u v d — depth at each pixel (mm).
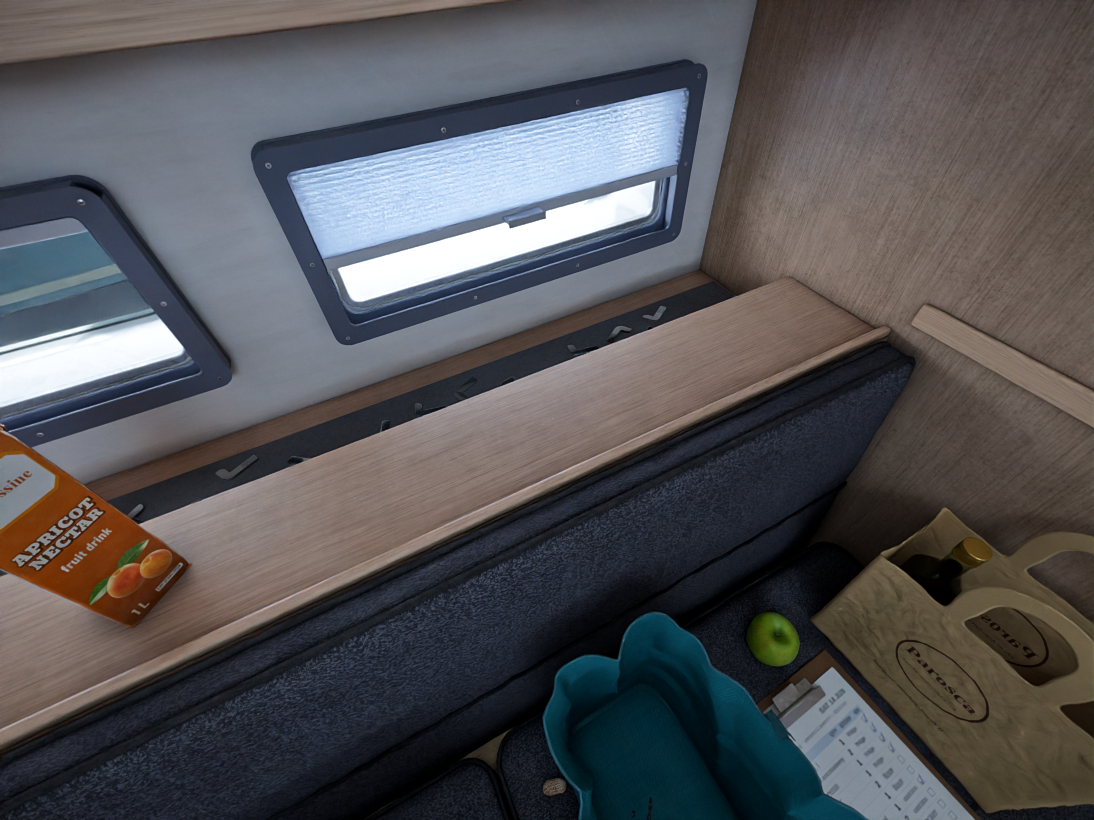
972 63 510
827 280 751
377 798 682
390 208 616
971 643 580
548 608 558
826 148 678
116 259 513
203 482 682
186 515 538
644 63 674
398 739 589
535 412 622
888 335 696
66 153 471
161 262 563
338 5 182
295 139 535
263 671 417
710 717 587
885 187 628
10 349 685
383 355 787
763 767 517
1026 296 540
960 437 659
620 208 907
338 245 622
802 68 669
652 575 651
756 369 659
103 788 385
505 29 571
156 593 467
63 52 159
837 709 732
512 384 659
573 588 555
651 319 889
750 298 771
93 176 490
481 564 471
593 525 508
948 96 537
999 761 613
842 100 637
